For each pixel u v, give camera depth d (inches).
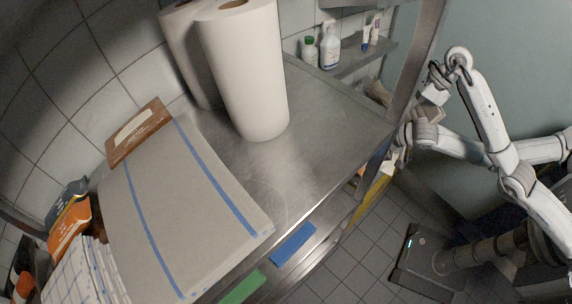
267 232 10.99
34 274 6.18
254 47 8.79
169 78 15.77
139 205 10.42
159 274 8.62
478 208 47.60
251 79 10.23
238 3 8.57
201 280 8.73
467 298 51.94
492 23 20.69
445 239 57.36
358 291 55.73
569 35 10.44
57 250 8.10
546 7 11.14
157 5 10.29
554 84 17.47
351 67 28.05
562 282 29.88
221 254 9.38
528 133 26.51
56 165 9.57
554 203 12.12
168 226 9.92
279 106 13.17
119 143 13.03
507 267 55.10
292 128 15.53
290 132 15.35
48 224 8.51
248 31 7.95
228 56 8.73
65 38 5.57
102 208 10.16
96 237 10.80
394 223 65.65
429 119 20.40
